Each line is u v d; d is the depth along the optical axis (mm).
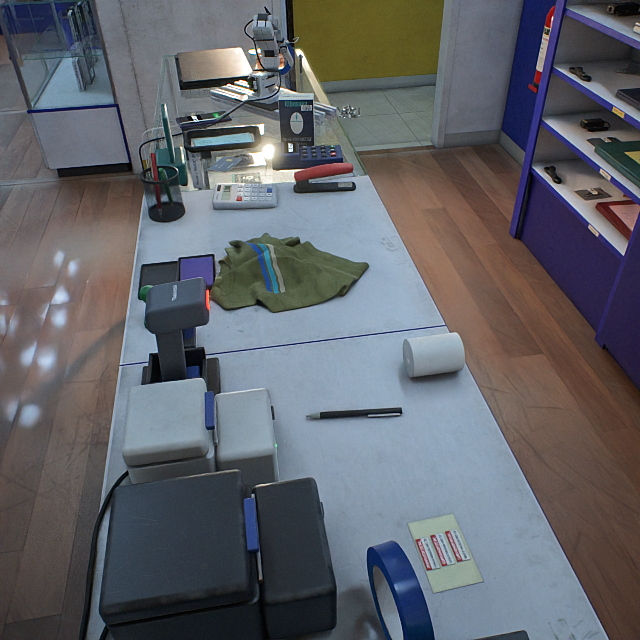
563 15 2353
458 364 911
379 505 759
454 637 633
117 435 855
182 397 759
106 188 3497
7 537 1754
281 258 1130
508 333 2429
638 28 2019
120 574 562
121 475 786
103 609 538
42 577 1657
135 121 3440
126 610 540
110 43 3169
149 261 1205
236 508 615
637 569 1647
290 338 1014
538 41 3282
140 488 636
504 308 2557
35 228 3149
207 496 627
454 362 908
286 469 804
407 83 4778
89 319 2544
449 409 883
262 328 1035
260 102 1805
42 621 1564
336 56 4562
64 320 2542
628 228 2269
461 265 2816
